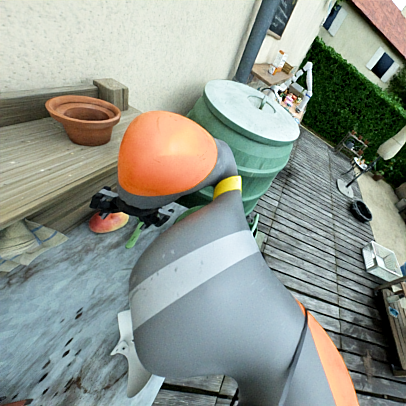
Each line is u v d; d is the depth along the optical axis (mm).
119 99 428
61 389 347
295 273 1649
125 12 395
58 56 336
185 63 658
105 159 350
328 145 4967
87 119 354
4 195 244
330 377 174
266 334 167
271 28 1221
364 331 1639
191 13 557
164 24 495
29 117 318
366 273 2200
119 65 447
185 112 845
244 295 169
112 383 381
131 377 395
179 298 146
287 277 1577
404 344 1660
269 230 1819
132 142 207
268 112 788
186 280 154
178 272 156
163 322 140
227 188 289
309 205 2507
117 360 403
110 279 481
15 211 240
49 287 418
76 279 449
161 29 495
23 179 266
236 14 776
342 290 1817
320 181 3199
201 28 633
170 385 868
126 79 484
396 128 4947
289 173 2811
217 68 885
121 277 495
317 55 4159
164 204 304
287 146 813
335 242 2278
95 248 505
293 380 159
